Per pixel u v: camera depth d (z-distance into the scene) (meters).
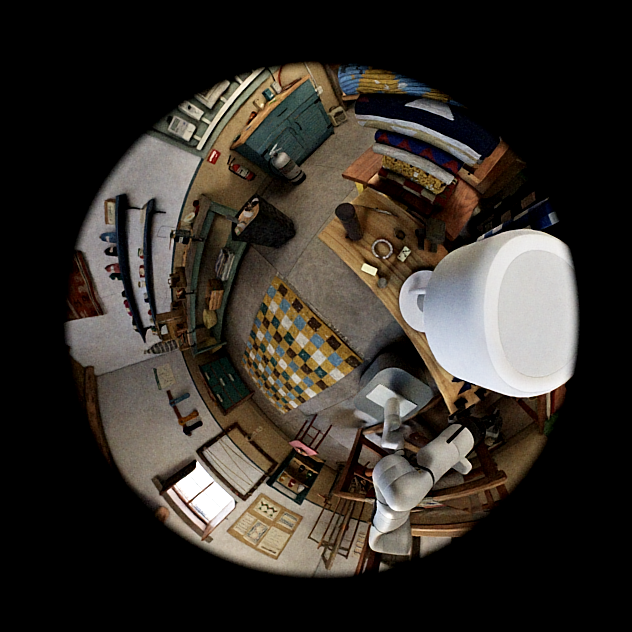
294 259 1.120
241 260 1.498
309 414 1.468
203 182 0.513
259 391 1.935
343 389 1.152
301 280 1.128
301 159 0.746
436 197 0.196
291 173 0.741
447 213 0.220
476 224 0.326
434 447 0.100
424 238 0.269
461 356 0.068
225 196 0.834
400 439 0.358
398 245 0.314
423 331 0.315
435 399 0.682
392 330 0.870
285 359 1.403
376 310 0.900
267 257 1.265
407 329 0.353
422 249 0.273
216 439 1.127
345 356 1.070
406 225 0.284
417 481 0.057
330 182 0.792
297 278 1.142
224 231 1.208
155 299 0.854
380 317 0.895
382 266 0.353
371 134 0.411
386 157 0.170
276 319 1.343
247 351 1.779
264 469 1.182
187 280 0.822
